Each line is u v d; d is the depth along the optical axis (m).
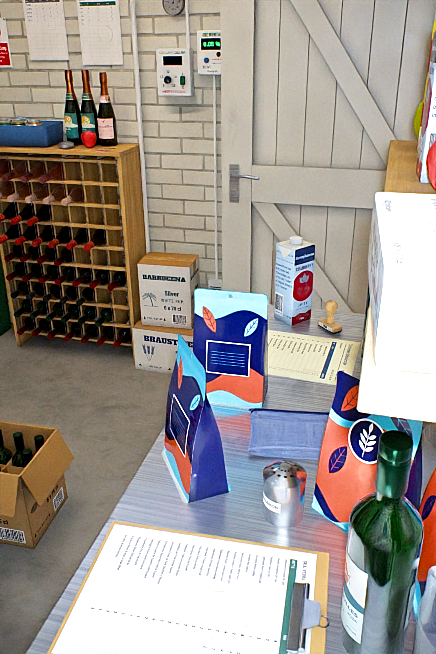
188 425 0.901
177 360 0.970
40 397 2.872
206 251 3.079
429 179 0.783
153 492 0.948
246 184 2.606
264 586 0.778
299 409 1.156
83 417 2.715
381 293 0.365
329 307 1.435
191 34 2.654
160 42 2.702
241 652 0.695
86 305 3.213
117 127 2.925
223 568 0.806
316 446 1.015
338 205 2.535
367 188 2.473
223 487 0.939
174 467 0.979
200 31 2.591
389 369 0.379
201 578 0.791
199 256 3.096
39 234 3.044
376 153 2.426
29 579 1.900
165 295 2.937
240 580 0.787
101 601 0.760
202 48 2.616
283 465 0.866
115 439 2.562
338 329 1.446
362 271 2.650
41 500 1.932
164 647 0.702
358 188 2.483
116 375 3.052
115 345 3.074
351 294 2.710
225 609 0.748
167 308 2.966
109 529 0.874
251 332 1.117
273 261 2.746
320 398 1.190
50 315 3.133
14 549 2.013
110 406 2.794
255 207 2.642
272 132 2.504
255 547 0.838
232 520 0.891
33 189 2.948
